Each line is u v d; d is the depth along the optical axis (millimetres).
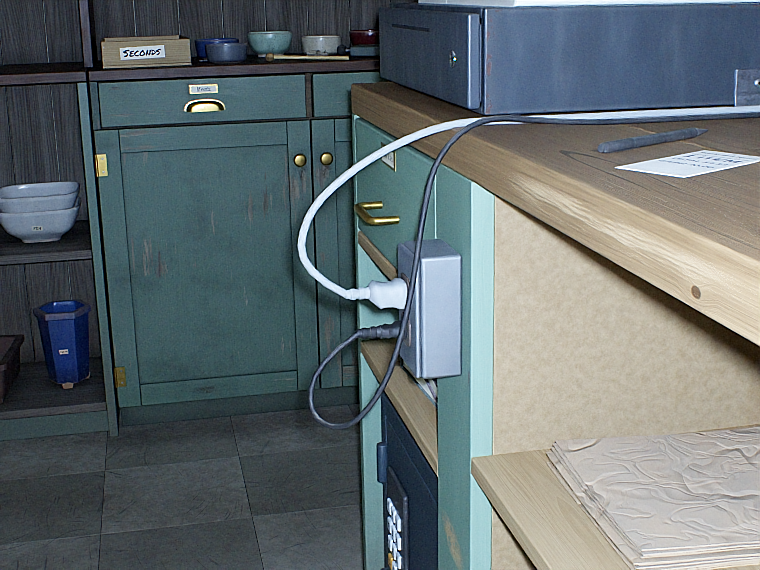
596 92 1052
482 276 962
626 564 813
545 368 1000
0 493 2329
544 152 830
